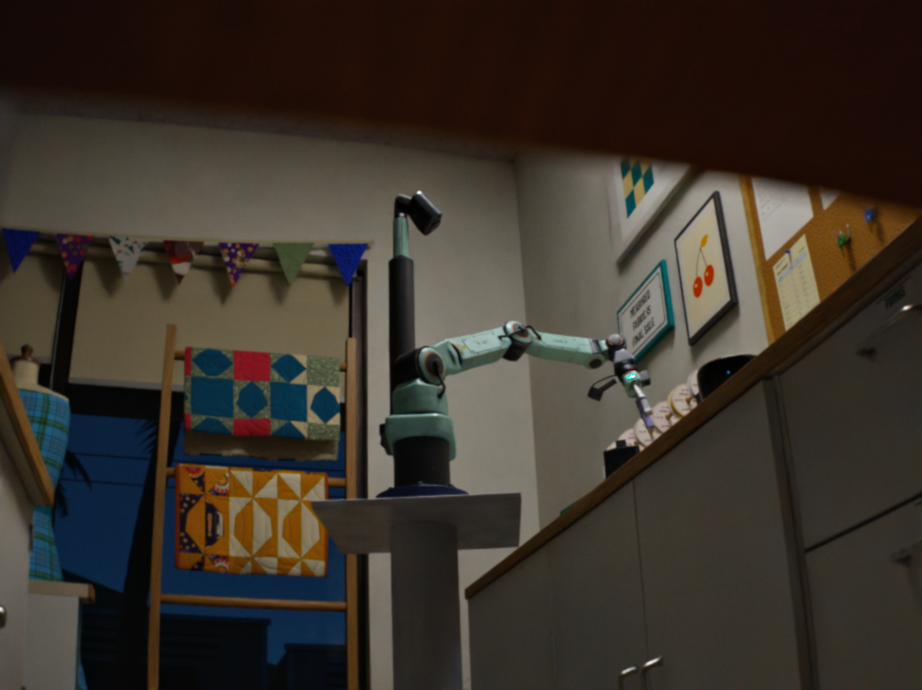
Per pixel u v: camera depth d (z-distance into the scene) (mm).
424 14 122
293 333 3828
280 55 128
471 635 2668
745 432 1415
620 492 1820
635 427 2616
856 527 1184
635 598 1716
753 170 155
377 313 3873
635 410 2956
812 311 1264
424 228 2203
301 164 4061
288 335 3820
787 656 1247
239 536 3134
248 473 3221
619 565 1794
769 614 1302
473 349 2041
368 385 3743
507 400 3858
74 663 2554
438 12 122
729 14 123
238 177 3966
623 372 2221
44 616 2583
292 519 3190
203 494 3152
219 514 3140
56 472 3079
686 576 1545
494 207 4204
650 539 1683
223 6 119
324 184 4049
